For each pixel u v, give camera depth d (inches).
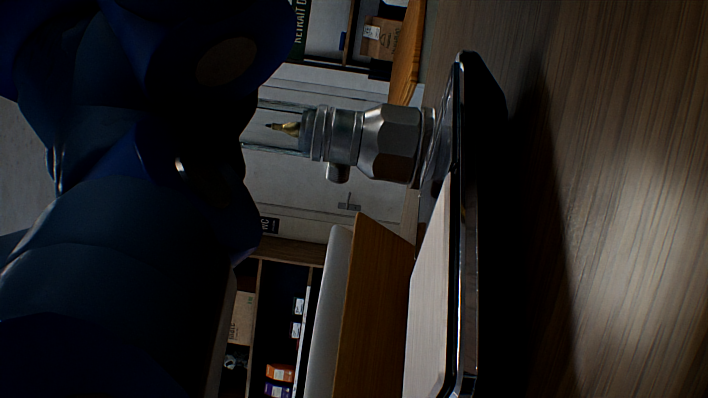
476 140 6.79
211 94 2.56
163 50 2.19
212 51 2.31
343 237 13.43
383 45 151.04
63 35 2.61
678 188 3.54
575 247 5.08
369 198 174.31
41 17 2.63
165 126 2.44
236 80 2.58
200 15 2.14
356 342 12.37
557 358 5.06
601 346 4.27
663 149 3.79
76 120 2.53
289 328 185.81
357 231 13.26
